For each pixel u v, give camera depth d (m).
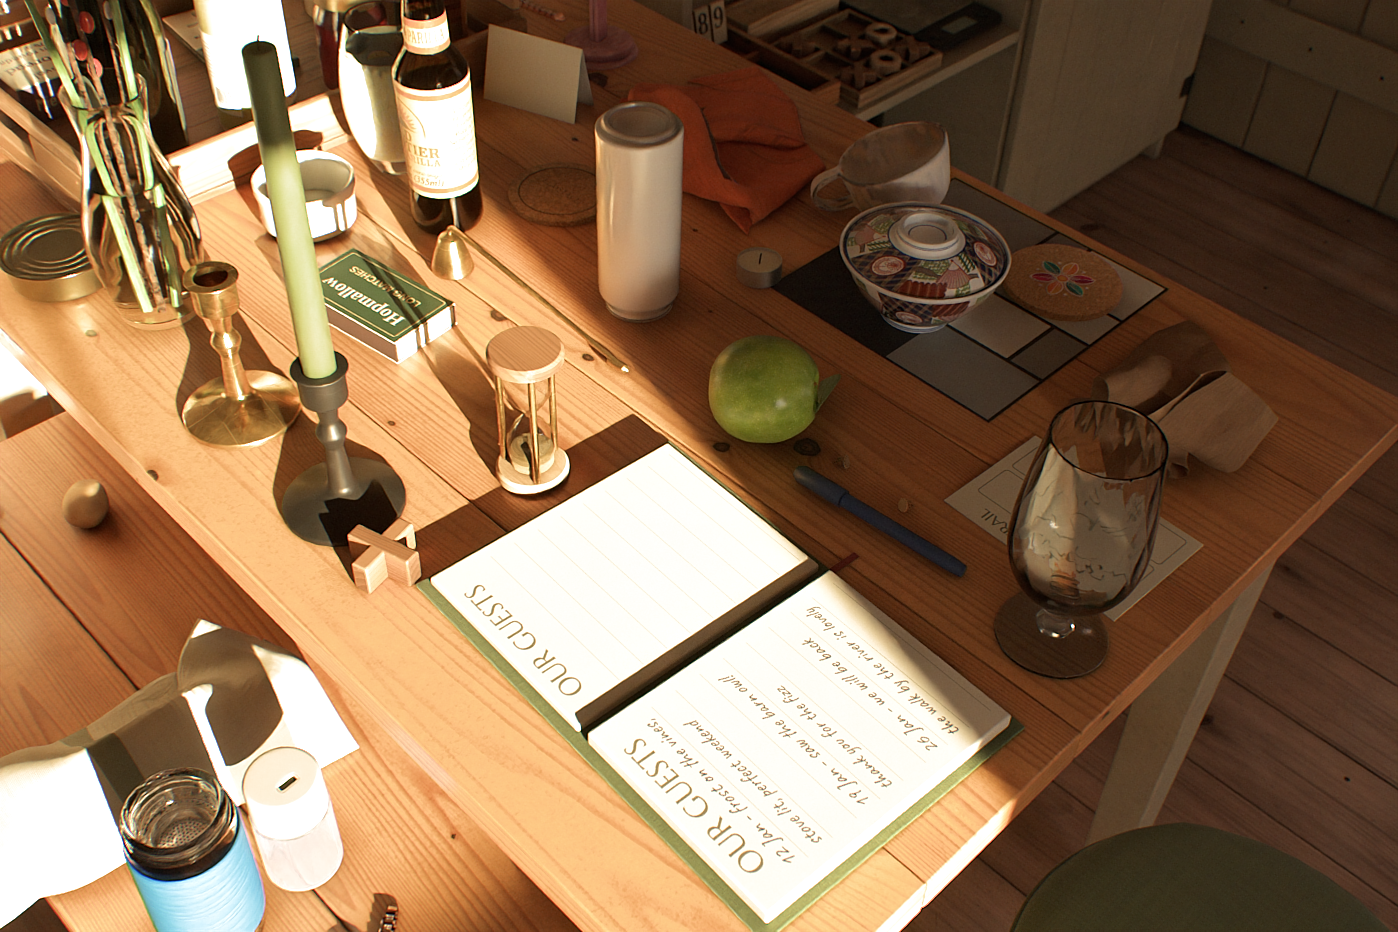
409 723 0.888
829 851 0.818
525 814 0.845
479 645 0.930
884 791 0.848
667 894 0.811
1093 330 1.192
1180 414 1.028
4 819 1.072
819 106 1.436
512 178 1.323
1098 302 1.207
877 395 1.125
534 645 0.922
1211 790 1.781
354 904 1.132
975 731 0.882
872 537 1.015
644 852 0.830
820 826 0.830
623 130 1.087
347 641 0.932
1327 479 1.075
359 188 1.303
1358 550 2.085
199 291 0.990
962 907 1.655
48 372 1.109
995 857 1.703
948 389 1.131
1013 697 0.919
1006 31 2.212
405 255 1.233
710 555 0.983
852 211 1.305
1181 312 1.215
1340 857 1.720
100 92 1.015
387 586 0.966
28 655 1.294
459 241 1.200
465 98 1.181
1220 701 1.880
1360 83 2.598
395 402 1.098
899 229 1.142
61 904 1.123
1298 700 1.886
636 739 0.868
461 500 1.026
